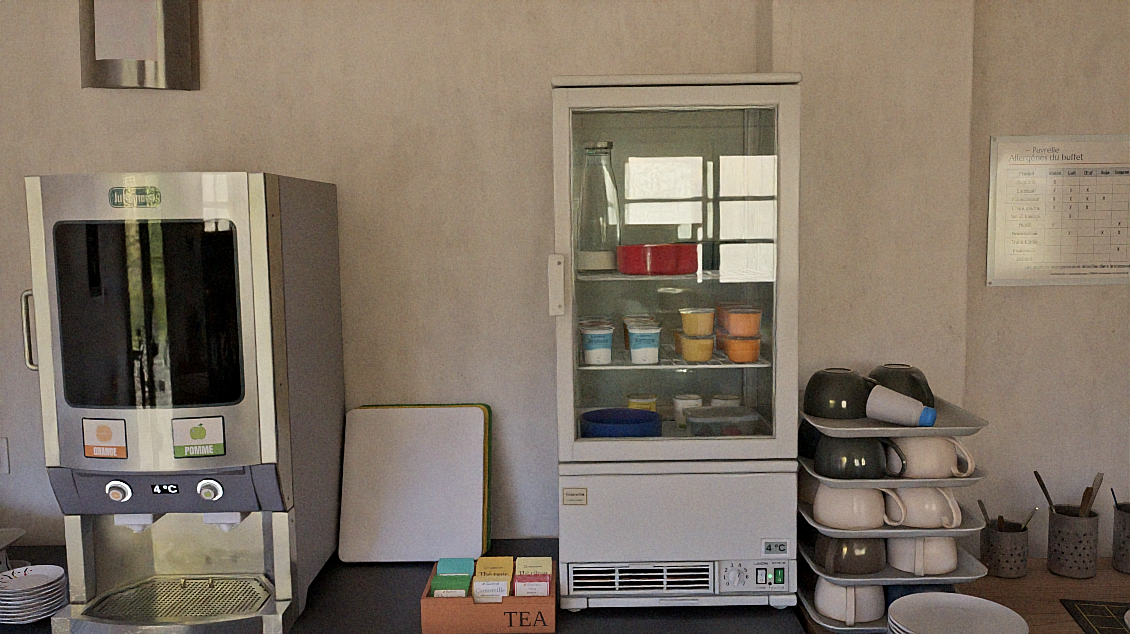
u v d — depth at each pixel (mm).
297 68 2053
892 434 1597
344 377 2123
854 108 1900
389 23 2043
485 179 2077
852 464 1633
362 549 1980
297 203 1746
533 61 2052
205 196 1538
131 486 1620
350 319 2109
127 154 2072
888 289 1937
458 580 1702
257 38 2047
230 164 2074
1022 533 1866
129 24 1944
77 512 1655
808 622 1694
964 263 1932
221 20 2043
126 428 1564
